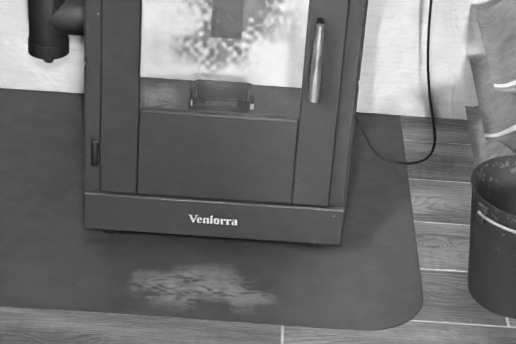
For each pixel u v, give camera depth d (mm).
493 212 2562
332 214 2732
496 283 2632
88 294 2634
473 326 2629
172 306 2618
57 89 3330
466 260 2821
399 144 3213
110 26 2545
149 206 2732
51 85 3325
